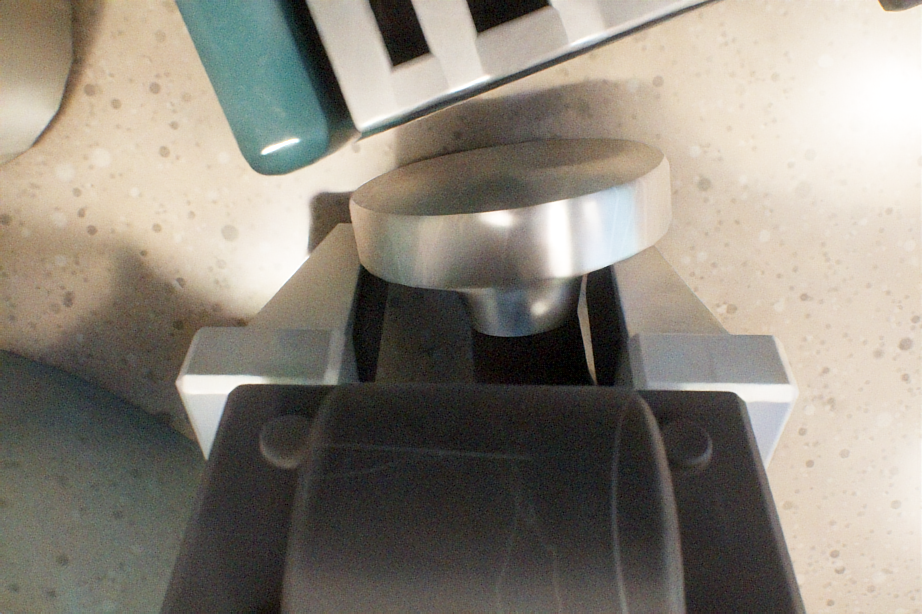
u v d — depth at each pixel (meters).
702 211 0.152
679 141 0.149
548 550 0.061
